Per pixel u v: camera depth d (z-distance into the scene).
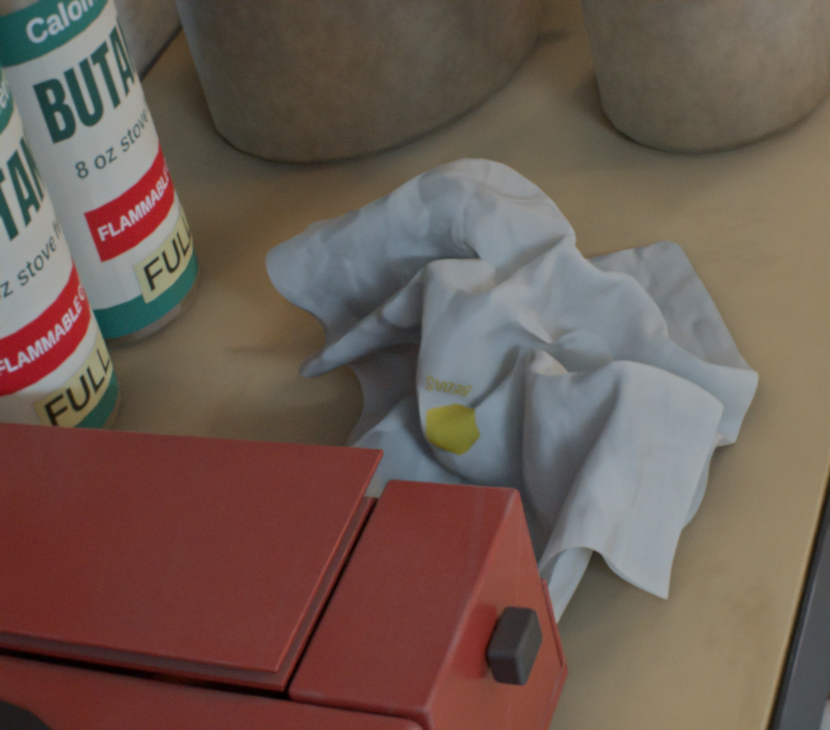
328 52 0.814
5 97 0.668
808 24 0.749
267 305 0.779
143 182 0.754
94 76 0.721
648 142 0.782
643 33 0.746
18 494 0.566
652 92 0.762
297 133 0.843
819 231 0.711
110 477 0.559
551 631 0.540
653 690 0.558
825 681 0.596
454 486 0.519
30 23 0.697
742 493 0.612
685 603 0.581
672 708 0.550
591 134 0.811
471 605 0.483
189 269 0.790
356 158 0.848
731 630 0.567
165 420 0.736
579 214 0.766
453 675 0.471
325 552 0.505
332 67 0.818
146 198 0.757
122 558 0.528
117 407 0.743
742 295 0.694
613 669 0.569
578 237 0.753
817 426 0.627
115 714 0.486
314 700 0.473
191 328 0.782
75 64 0.713
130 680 0.496
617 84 0.778
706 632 0.569
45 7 0.697
